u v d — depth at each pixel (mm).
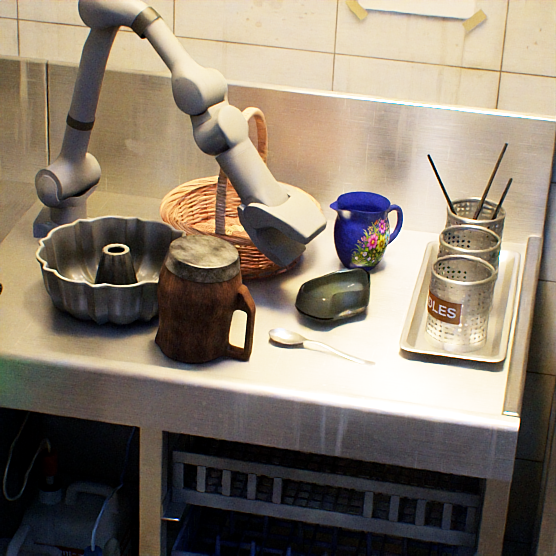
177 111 2952
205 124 2587
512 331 2629
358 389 2439
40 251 2610
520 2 2759
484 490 2420
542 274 2977
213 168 2989
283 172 2964
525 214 2905
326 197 2969
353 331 2604
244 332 2584
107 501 2779
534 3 2755
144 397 2428
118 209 2989
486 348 2564
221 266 2411
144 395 2427
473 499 2482
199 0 2874
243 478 2656
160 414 2436
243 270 2738
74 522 2999
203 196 2906
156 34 2590
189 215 2884
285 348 2543
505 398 2396
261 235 2630
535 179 2871
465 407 2406
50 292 2578
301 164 2950
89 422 3331
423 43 2826
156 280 2527
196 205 2898
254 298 2692
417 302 2667
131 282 2628
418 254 2874
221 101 2613
